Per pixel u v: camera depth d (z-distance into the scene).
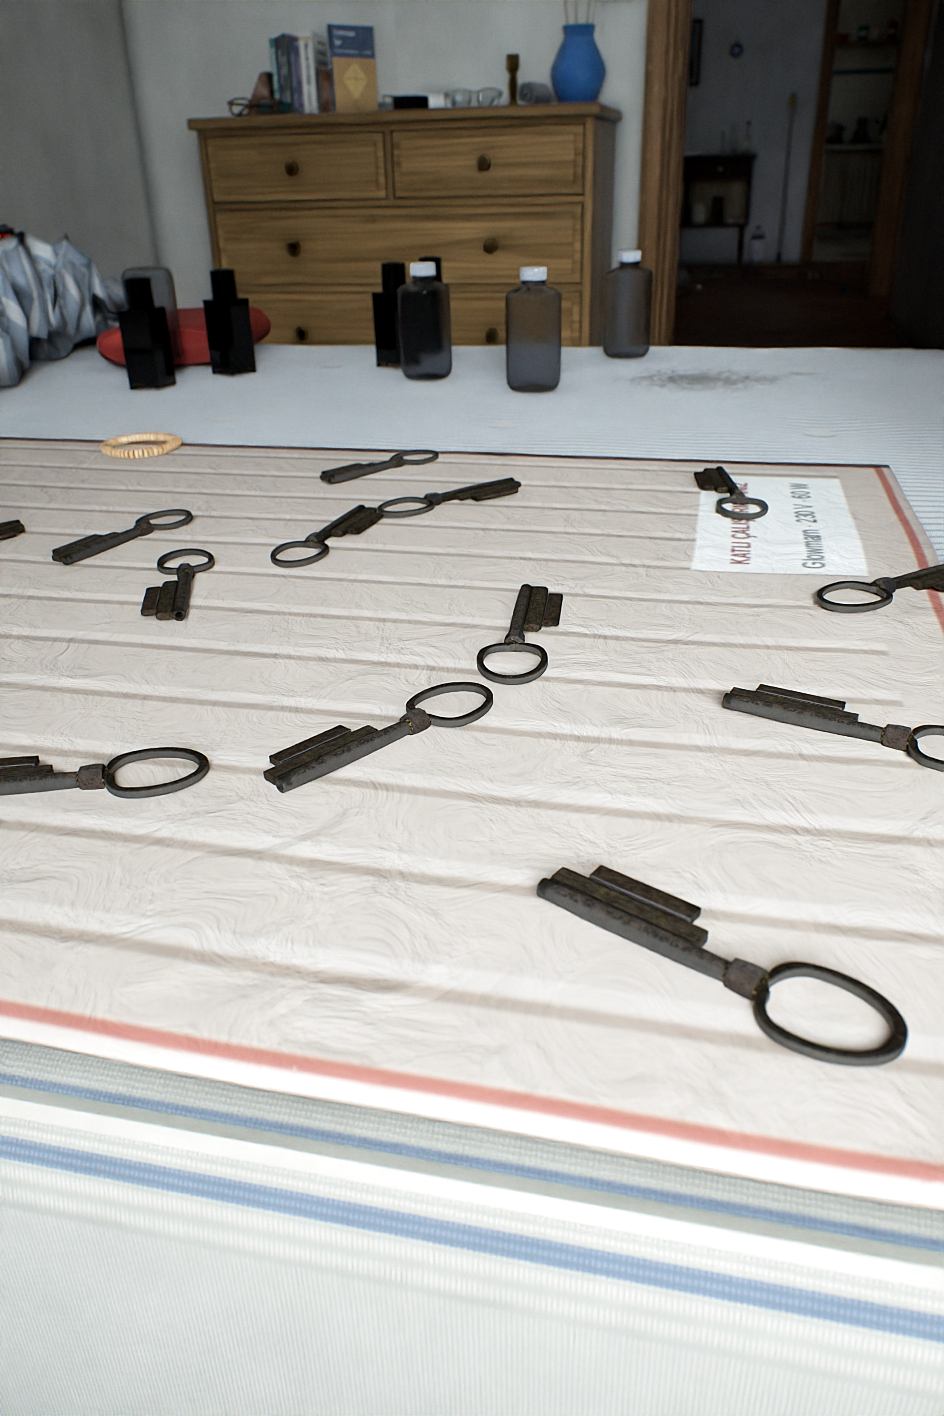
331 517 0.757
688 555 0.664
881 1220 0.262
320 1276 0.290
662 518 0.734
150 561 0.680
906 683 0.492
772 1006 0.306
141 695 0.504
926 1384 0.255
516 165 2.411
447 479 0.839
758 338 5.148
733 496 0.756
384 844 0.387
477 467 0.867
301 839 0.391
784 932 0.337
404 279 1.299
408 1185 0.281
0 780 0.421
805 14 8.121
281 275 2.643
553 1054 0.292
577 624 0.569
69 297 1.418
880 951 0.327
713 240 8.960
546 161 2.393
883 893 0.353
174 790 0.421
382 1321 0.293
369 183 2.500
